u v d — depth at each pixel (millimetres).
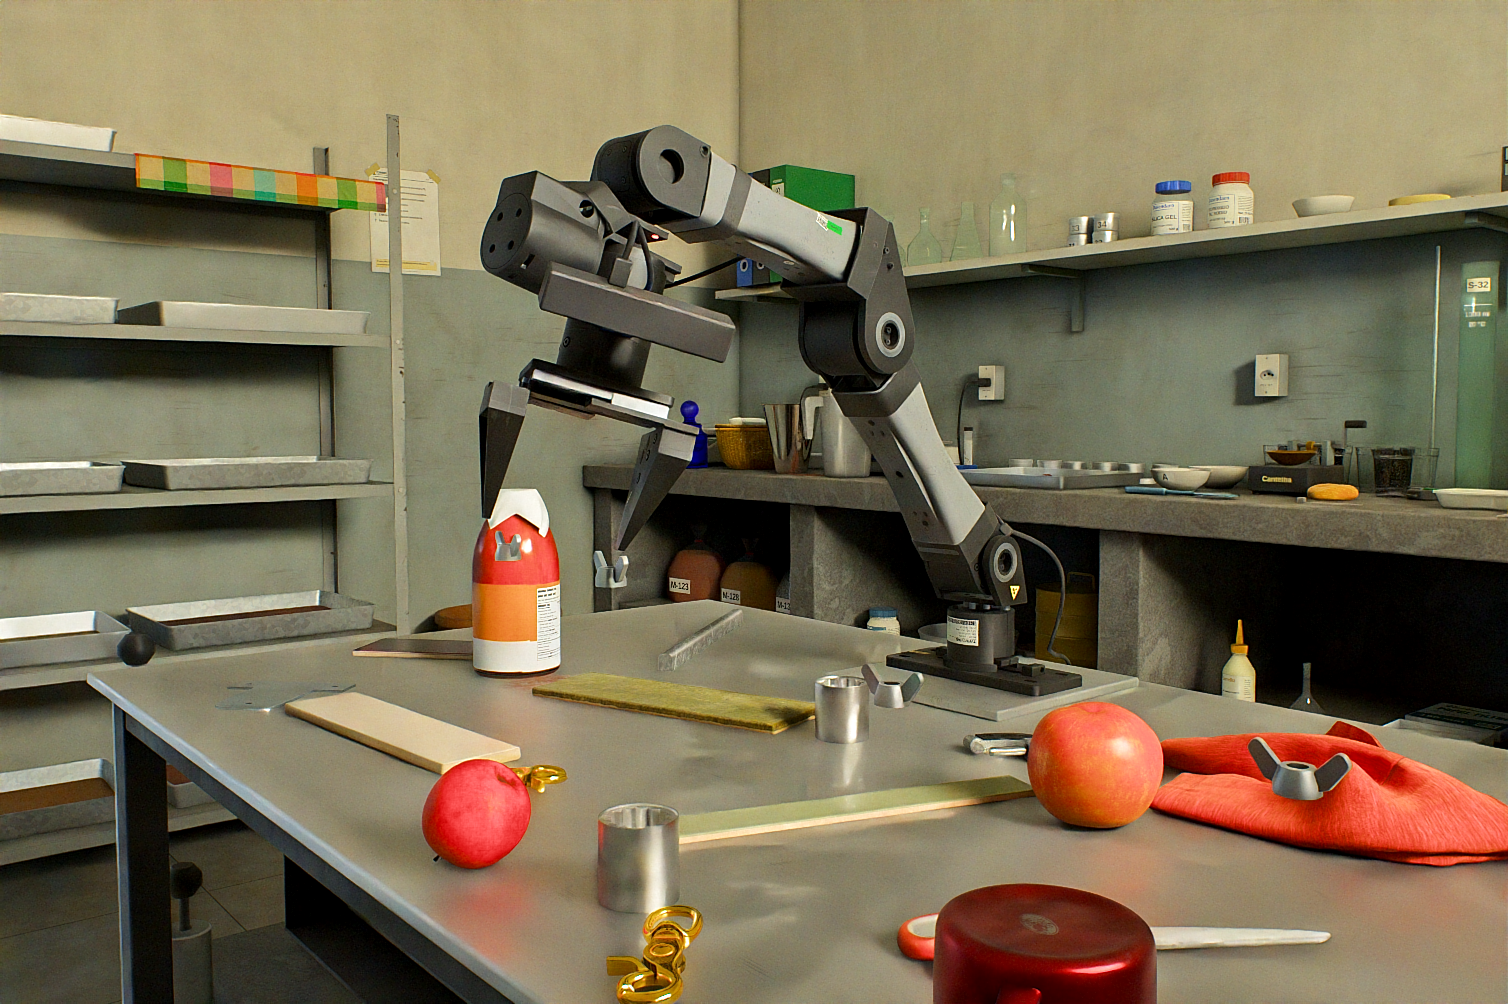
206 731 1048
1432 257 2632
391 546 3670
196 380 3309
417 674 1276
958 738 1021
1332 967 598
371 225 3584
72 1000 2286
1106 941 442
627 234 908
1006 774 919
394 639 1434
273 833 915
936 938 456
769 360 4322
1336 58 2771
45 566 3107
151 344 3228
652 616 1639
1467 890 694
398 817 823
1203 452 3061
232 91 3331
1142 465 3042
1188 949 619
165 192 3188
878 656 1366
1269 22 2886
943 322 3697
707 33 4296
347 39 3518
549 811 835
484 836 706
